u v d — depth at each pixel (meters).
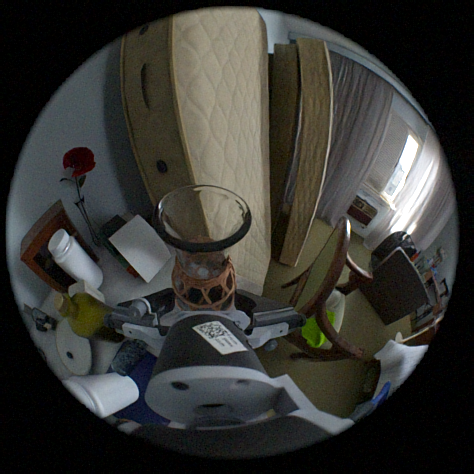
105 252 0.309
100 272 0.248
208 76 0.149
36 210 0.102
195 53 0.095
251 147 0.429
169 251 0.359
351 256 1.606
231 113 0.262
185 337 0.052
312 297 0.417
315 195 0.808
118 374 0.109
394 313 0.738
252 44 0.175
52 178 0.130
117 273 0.281
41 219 0.109
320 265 0.553
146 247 0.280
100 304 0.149
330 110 0.440
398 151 0.833
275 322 0.102
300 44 0.197
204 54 0.108
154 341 0.068
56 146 0.101
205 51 0.103
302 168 0.750
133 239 0.262
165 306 0.141
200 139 0.207
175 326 0.067
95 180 0.274
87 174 0.238
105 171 0.294
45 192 0.120
